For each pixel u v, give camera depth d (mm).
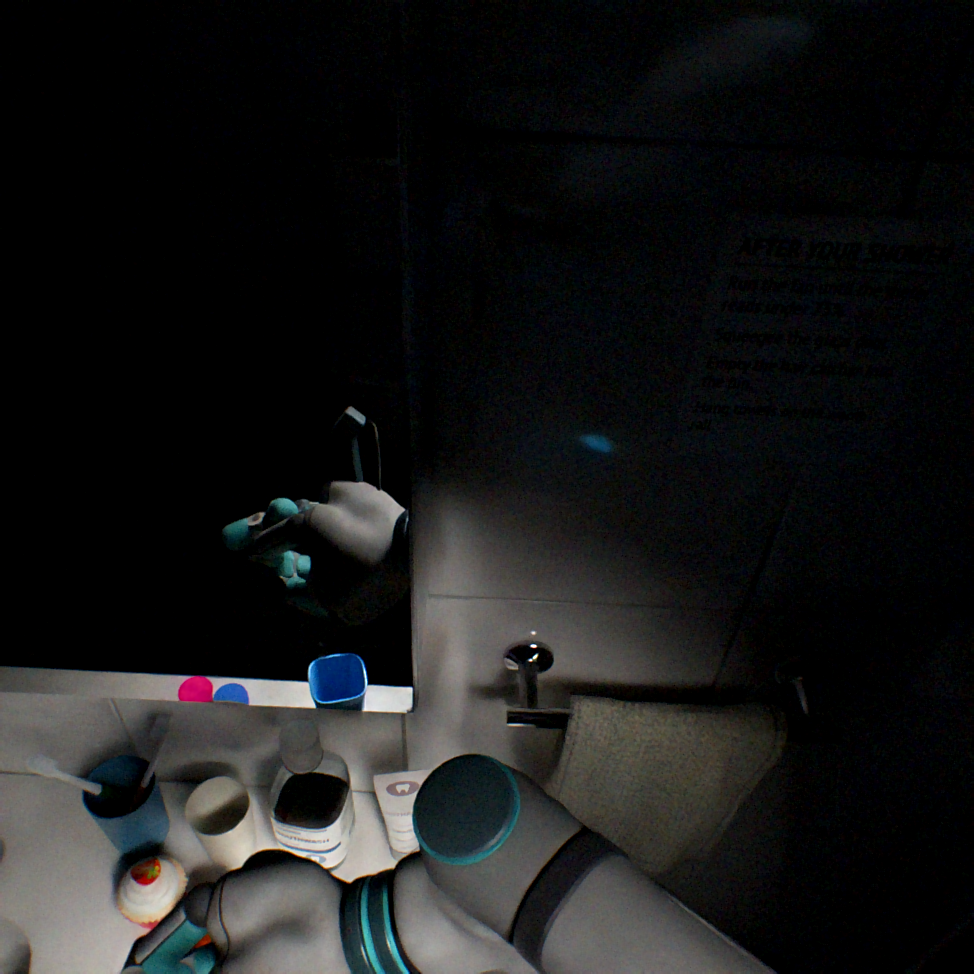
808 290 547
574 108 477
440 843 401
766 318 562
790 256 532
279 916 481
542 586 757
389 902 529
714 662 826
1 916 911
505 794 405
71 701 914
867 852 1088
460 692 876
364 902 482
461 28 452
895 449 636
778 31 447
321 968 466
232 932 473
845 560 720
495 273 549
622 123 482
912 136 481
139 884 865
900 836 1056
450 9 446
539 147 493
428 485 612
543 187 509
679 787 803
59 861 949
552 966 368
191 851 961
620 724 759
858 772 954
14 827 973
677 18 445
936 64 455
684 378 599
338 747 958
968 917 1199
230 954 466
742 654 815
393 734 935
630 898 365
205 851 937
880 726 890
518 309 567
